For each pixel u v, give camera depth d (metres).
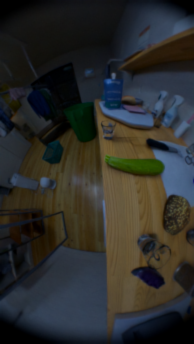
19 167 1.479
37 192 1.003
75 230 0.675
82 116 0.855
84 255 0.419
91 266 0.257
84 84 1.089
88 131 1.178
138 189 0.133
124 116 0.244
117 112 0.274
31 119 1.700
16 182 0.600
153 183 0.132
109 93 0.232
